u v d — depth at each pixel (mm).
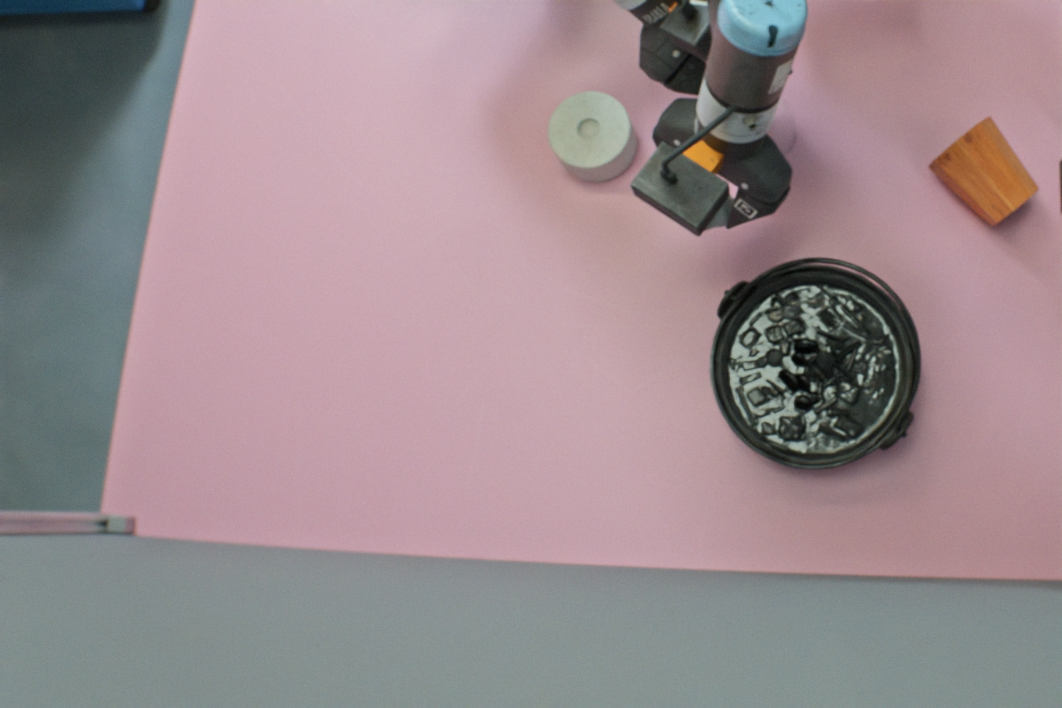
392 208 1113
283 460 1045
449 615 541
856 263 1105
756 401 1021
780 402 1024
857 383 1030
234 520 1028
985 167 1060
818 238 1111
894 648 488
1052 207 1123
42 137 1971
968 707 344
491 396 1065
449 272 1097
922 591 837
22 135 1972
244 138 1132
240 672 338
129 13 2041
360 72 1153
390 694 321
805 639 511
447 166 1126
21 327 1875
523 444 1053
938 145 1139
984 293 1098
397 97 1146
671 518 1037
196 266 1094
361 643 423
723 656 444
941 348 1083
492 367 1072
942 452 1057
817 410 1016
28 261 1908
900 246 1110
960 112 1149
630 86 1152
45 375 1853
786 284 1042
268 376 1066
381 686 333
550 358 1075
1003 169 1062
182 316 1080
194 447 1046
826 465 983
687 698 344
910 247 1110
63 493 1800
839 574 1020
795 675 400
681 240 1109
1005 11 1181
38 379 1851
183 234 1103
